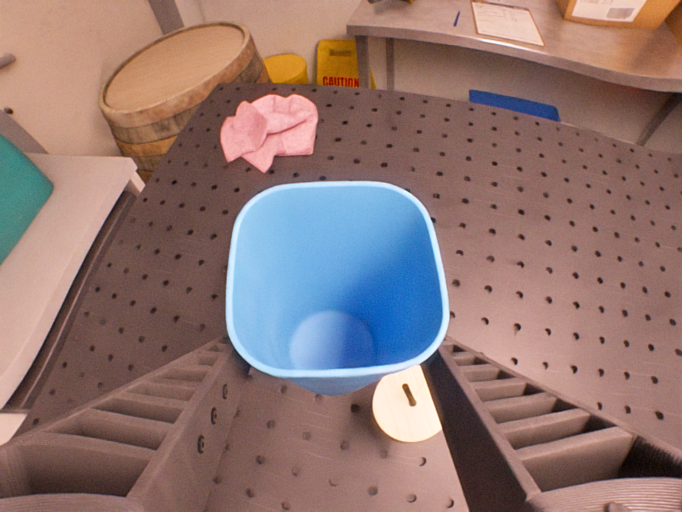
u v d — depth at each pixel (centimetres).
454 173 63.5
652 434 38.1
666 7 89.6
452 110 72.3
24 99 97.1
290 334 19.2
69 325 64.7
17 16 92.6
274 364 13.1
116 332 53.2
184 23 152.4
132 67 108.1
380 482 40.3
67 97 111.1
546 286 51.3
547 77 149.4
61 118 111.0
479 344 48.2
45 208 72.6
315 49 174.5
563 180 61.2
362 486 40.2
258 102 73.3
